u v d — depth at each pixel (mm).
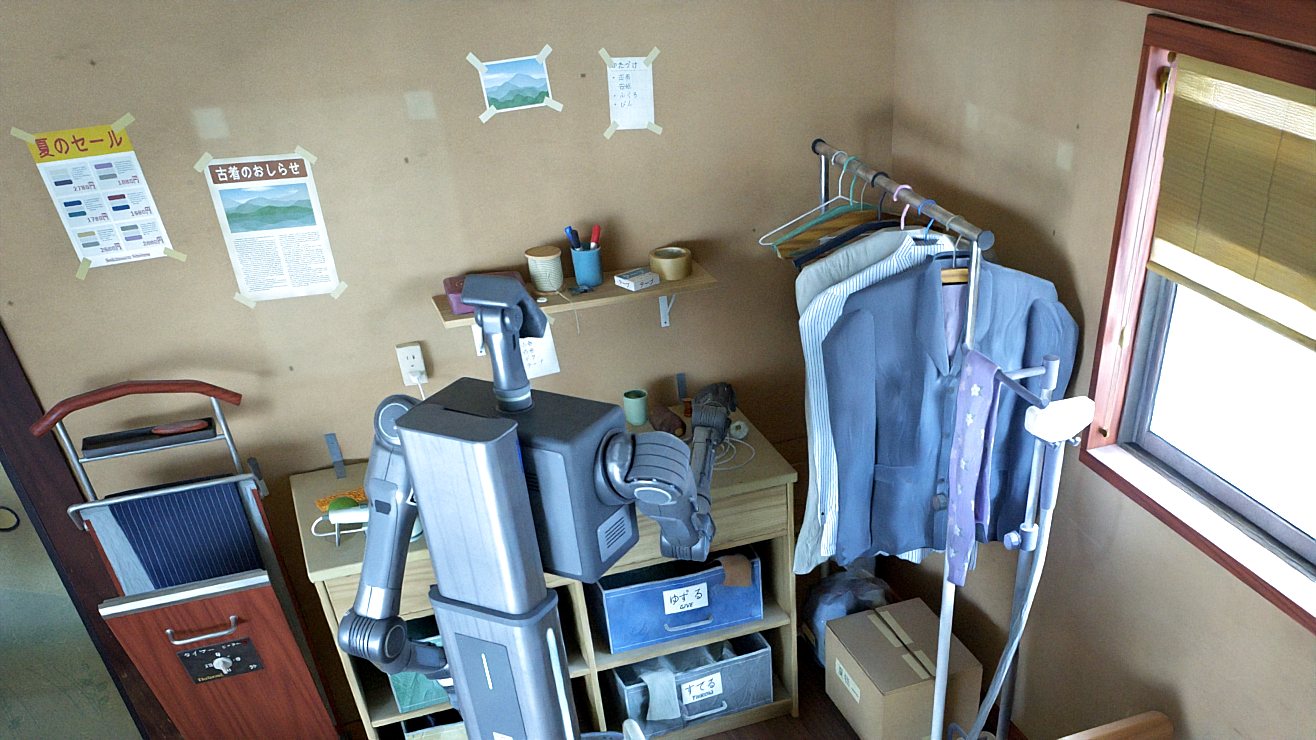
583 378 3028
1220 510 2321
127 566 2651
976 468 2330
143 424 2668
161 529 2613
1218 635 2321
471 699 2306
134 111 2317
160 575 2670
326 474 2843
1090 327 2431
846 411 2451
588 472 2052
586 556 2132
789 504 2909
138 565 2660
